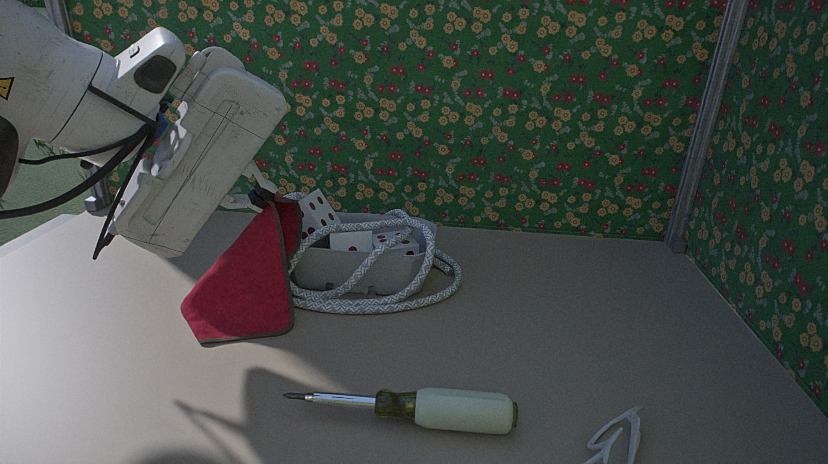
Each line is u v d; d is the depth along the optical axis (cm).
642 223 78.9
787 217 53.6
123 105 40.6
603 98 71.9
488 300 62.2
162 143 48.9
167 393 45.9
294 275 62.0
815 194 49.7
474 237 78.7
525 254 74.0
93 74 40.0
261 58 74.0
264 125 49.3
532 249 75.6
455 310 59.9
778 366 52.6
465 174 78.3
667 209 77.6
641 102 71.6
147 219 49.3
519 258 72.8
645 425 44.5
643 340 55.9
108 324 55.0
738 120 64.4
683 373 51.0
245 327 54.7
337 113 76.3
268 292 55.9
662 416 45.6
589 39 69.0
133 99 41.5
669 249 77.3
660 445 42.5
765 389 49.3
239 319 55.2
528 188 78.3
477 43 70.5
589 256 74.1
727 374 51.1
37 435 41.2
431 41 70.9
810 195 50.4
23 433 41.3
